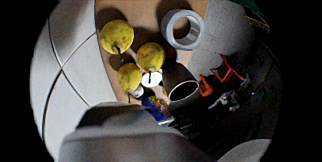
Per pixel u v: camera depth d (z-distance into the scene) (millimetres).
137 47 213
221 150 2236
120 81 205
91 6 77
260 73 1722
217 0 520
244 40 1218
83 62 106
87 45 114
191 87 251
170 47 240
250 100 2502
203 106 3590
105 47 121
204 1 125
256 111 1916
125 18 142
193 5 140
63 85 53
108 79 271
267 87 1228
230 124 3877
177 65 224
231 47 1369
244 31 961
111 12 117
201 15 165
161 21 169
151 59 171
